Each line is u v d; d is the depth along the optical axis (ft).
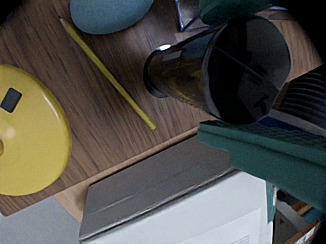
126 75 0.578
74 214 1.253
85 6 0.351
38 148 0.552
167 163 0.975
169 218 0.717
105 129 0.639
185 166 0.885
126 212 0.776
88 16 0.369
